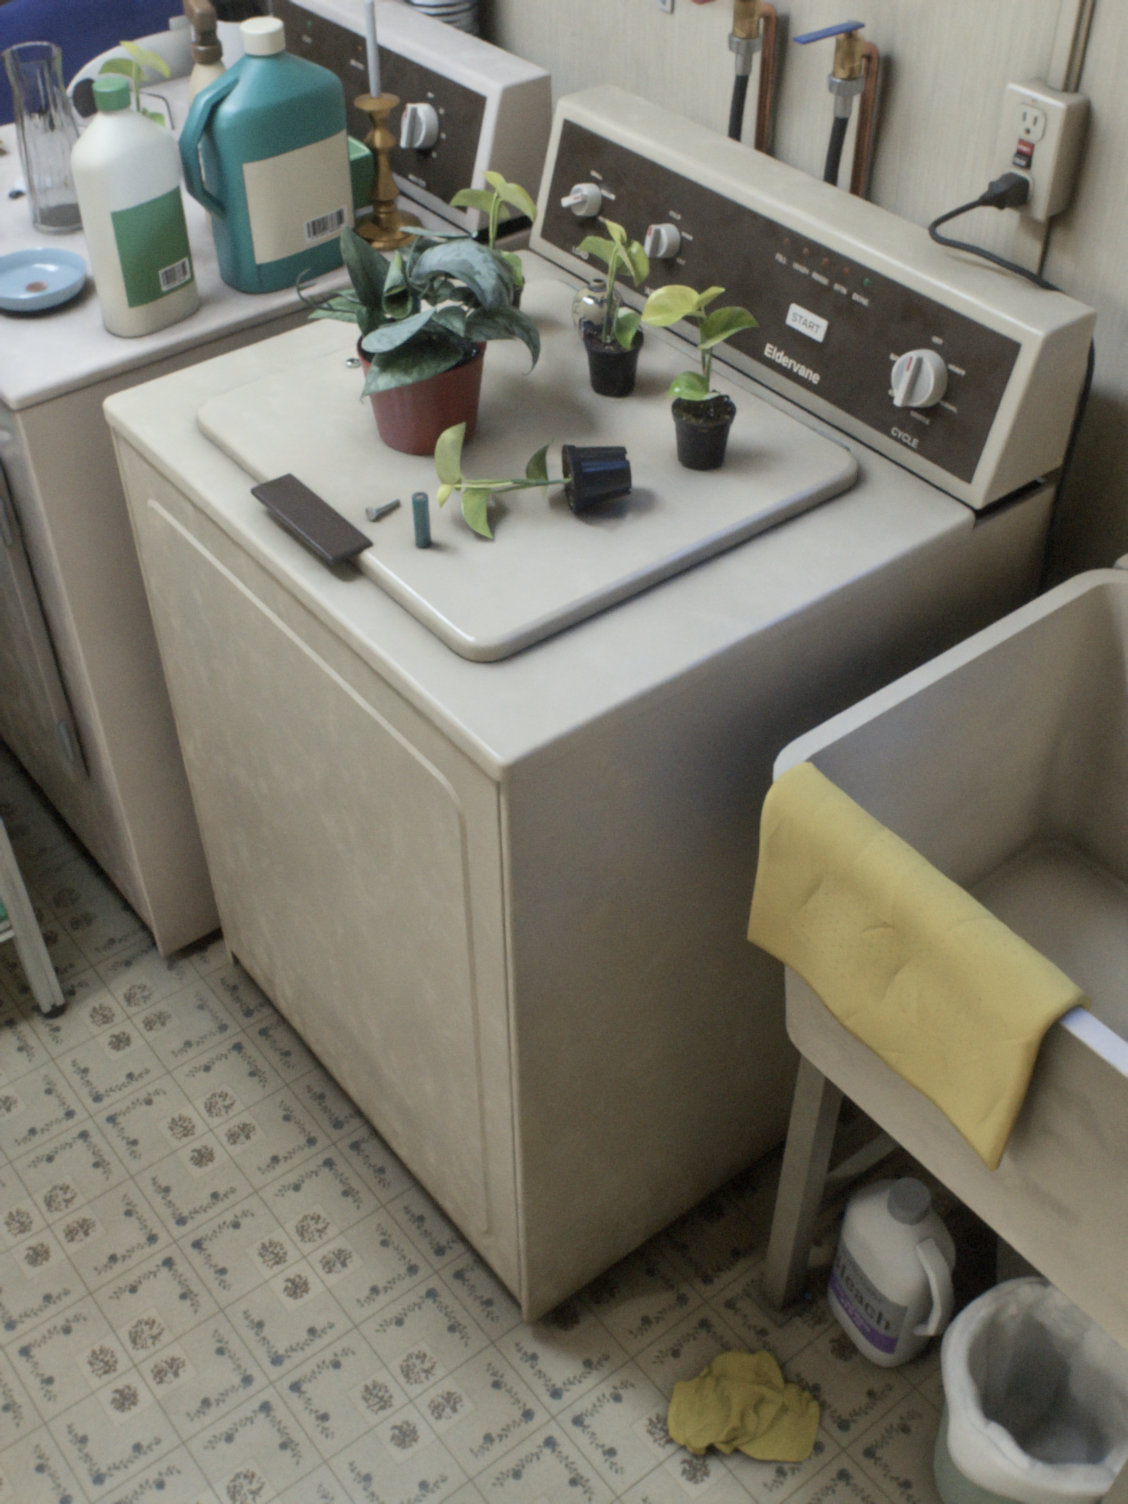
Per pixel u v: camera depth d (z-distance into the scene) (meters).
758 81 1.750
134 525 1.711
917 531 1.435
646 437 1.513
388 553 1.379
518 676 1.290
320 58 2.032
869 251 1.489
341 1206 1.973
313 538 1.387
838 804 1.265
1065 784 1.641
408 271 1.431
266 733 1.640
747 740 1.421
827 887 1.290
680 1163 1.842
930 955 1.206
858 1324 1.804
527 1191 1.636
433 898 1.457
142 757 2.001
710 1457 1.741
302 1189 1.990
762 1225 1.951
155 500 1.616
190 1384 1.803
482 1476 1.727
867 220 1.528
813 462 1.481
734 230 1.607
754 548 1.417
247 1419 1.774
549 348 1.638
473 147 1.841
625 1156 1.738
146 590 1.775
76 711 1.996
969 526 1.457
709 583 1.379
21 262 1.794
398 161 1.955
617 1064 1.606
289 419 1.540
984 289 1.425
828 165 1.670
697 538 1.394
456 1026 1.559
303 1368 1.818
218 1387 1.801
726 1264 1.913
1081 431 1.628
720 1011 1.688
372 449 1.500
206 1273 1.905
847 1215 1.747
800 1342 1.839
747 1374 1.789
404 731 1.350
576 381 1.589
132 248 1.636
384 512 1.424
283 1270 1.909
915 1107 1.372
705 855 1.486
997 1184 1.322
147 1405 1.785
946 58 1.559
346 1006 1.836
